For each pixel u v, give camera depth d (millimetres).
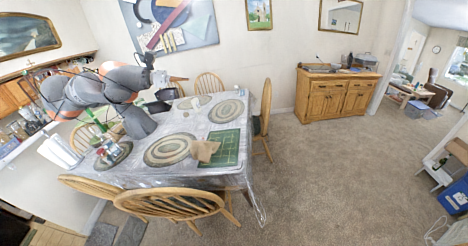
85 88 263
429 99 2247
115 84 301
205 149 645
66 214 508
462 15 1017
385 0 1206
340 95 1774
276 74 1873
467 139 688
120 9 853
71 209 568
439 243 491
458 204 592
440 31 2233
